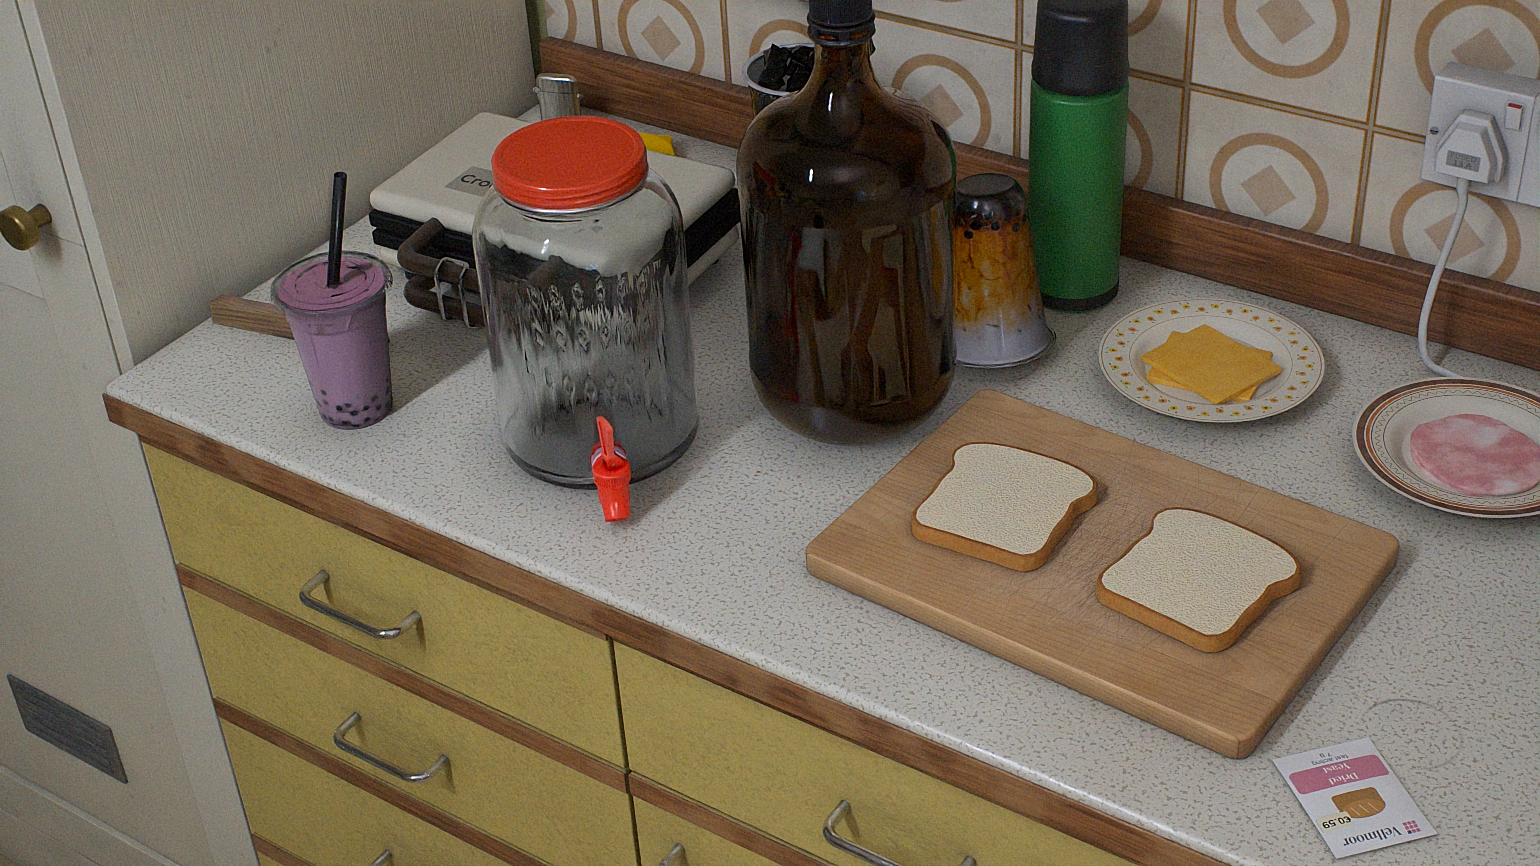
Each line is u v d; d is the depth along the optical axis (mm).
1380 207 1638
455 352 1721
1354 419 1580
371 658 1730
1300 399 1574
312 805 1934
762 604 1443
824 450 1584
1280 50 1617
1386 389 1609
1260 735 1303
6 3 1576
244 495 1713
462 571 1544
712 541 1502
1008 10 1740
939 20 1785
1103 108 1609
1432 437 1531
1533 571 1428
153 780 2176
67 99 1610
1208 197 1724
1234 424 1583
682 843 1609
